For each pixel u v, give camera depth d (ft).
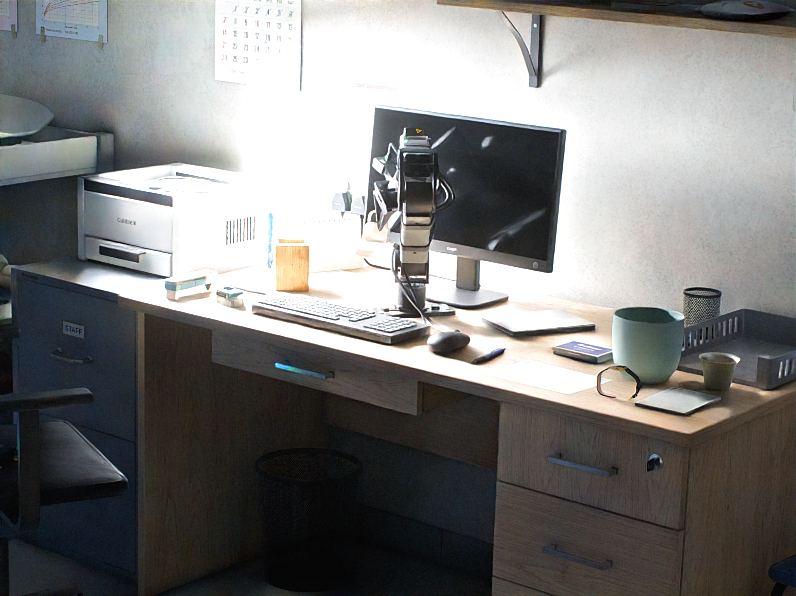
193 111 16.752
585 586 11.977
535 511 12.134
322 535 14.920
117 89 17.326
